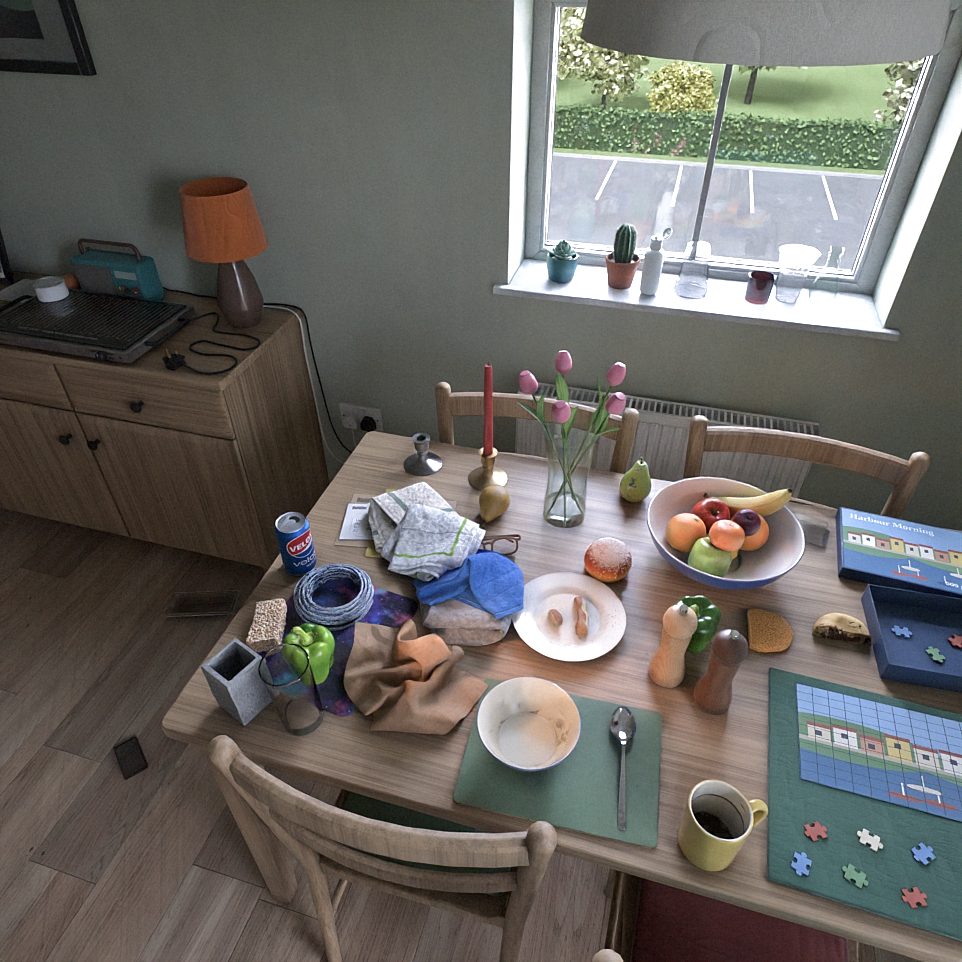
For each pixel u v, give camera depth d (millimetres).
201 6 1664
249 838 1390
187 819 1736
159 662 2100
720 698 1094
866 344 1708
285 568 1346
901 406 1778
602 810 993
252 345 1931
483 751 1064
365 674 1134
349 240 1931
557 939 1529
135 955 1510
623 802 999
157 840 1697
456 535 1346
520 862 881
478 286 1906
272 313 2085
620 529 1451
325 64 1665
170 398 1865
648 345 1872
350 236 1923
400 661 1164
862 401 1799
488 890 990
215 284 2153
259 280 2098
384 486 1564
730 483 1424
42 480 2271
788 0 546
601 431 1295
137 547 2482
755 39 562
